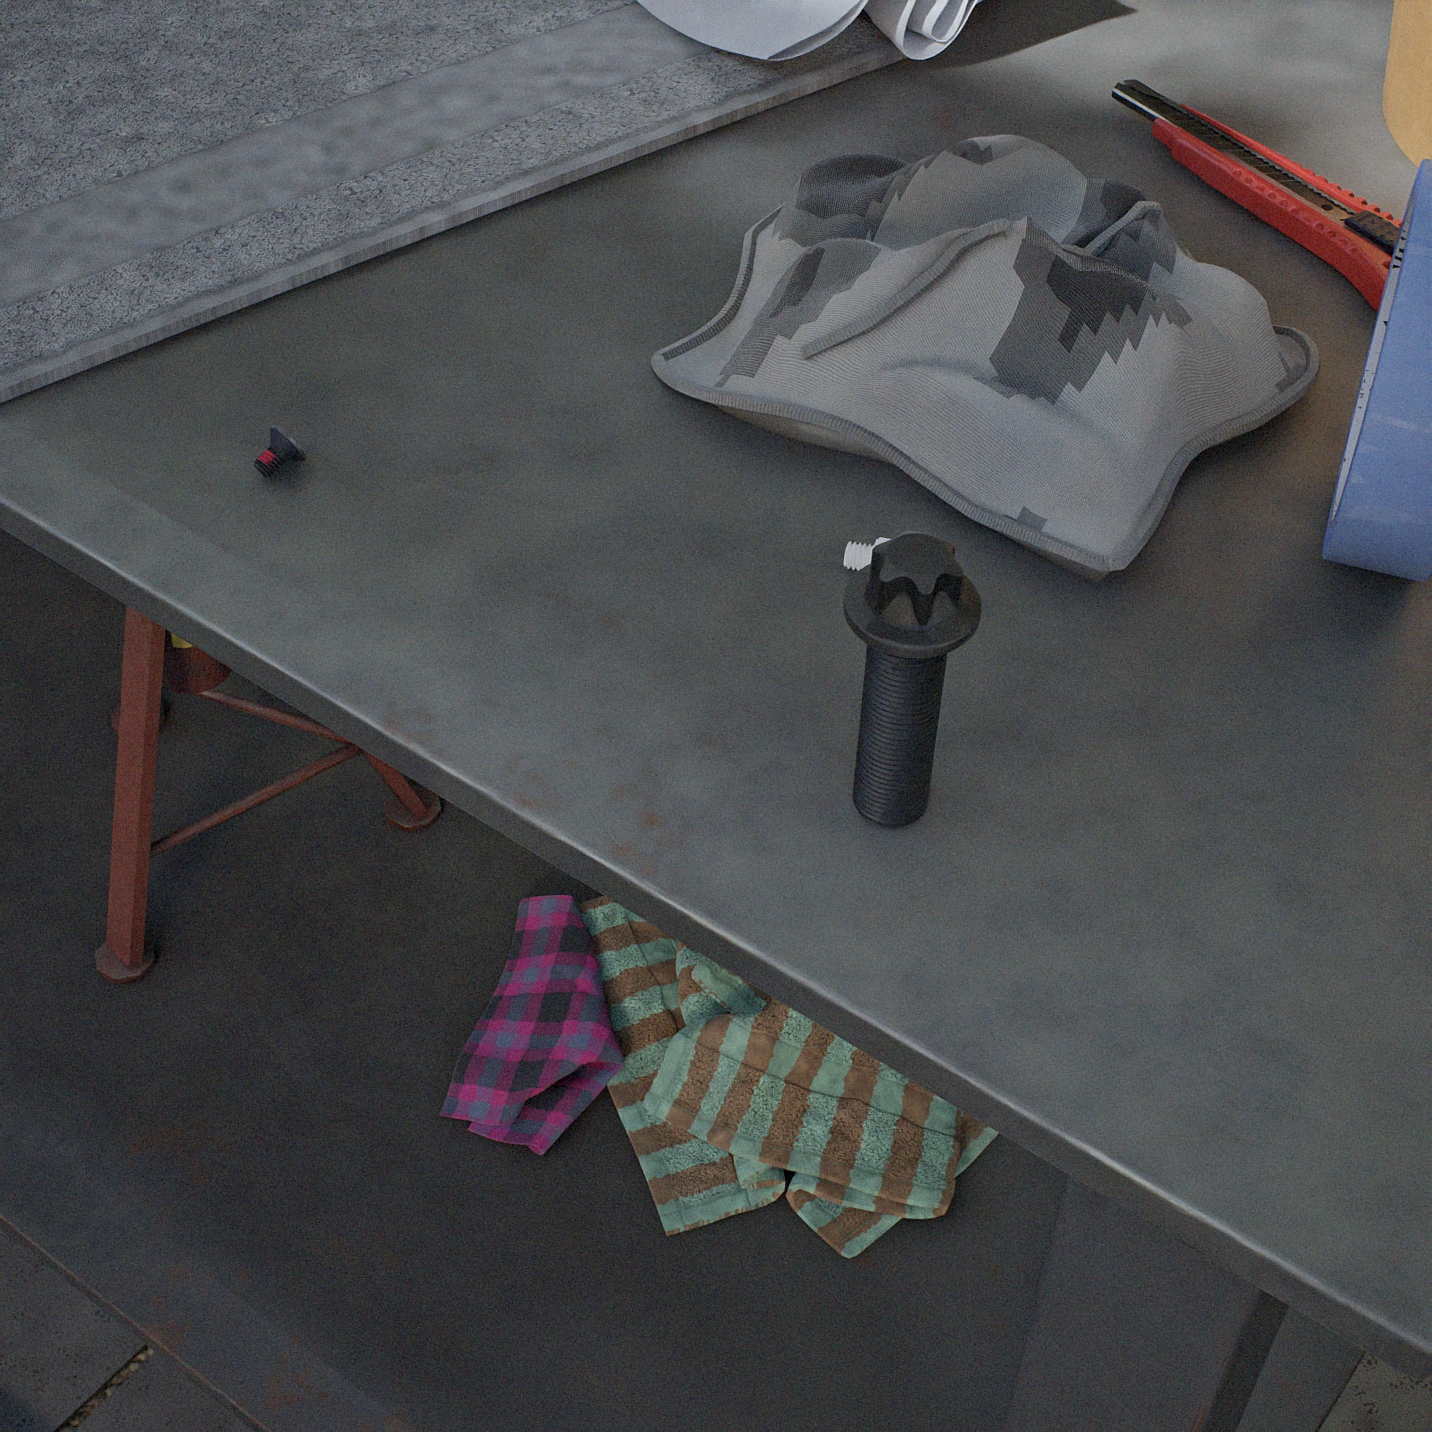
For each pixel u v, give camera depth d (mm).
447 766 483
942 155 578
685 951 1205
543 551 533
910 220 582
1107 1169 416
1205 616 522
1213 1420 532
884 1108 1137
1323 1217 406
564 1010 1184
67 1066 1174
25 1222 1106
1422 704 503
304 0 714
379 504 544
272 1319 1072
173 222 621
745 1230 1114
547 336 594
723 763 485
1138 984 444
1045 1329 542
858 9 677
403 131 657
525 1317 1077
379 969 1226
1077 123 680
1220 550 539
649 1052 1180
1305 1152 417
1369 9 739
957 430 538
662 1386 1052
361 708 494
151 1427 1254
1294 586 530
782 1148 1124
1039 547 525
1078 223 576
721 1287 1091
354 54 690
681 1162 1137
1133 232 565
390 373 581
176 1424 1256
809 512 545
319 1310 1076
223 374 579
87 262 606
